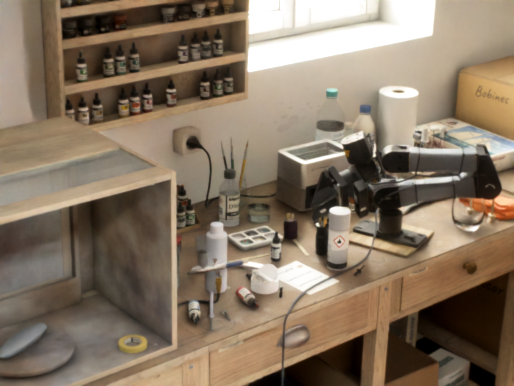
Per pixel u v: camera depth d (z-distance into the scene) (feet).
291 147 9.785
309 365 9.997
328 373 9.781
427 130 10.146
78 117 8.523
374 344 8.871
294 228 9.048
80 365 7.054
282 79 10.016
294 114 10.262
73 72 8.492
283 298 8.088
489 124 11.333
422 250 8.946
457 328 11.758
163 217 7.029
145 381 7.293
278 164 9.718
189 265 8.576
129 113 8.890
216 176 9.861
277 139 10.220
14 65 8.155
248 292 7.973
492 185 8.743
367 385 9.066
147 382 7.308
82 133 7.513
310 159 9.915
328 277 8.387
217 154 9.783
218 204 9.764
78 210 7.742
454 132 11.225
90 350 7.235
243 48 9.303
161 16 8.763
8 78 8.157
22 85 8.254
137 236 7.359
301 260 8.711
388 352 10.424
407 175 10.301
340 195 8.826
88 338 7.384
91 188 6.562
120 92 8.846
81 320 7.616
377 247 8.913
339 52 10.427
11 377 6.899
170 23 8.682
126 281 7.632
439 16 11.190
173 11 8.740
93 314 7.702
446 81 11.605
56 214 7.538
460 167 8.762
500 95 11.135
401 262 8.721
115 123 8.636
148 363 7.175
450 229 9.364
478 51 11.803
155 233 7.158
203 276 8.400
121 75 8.534
